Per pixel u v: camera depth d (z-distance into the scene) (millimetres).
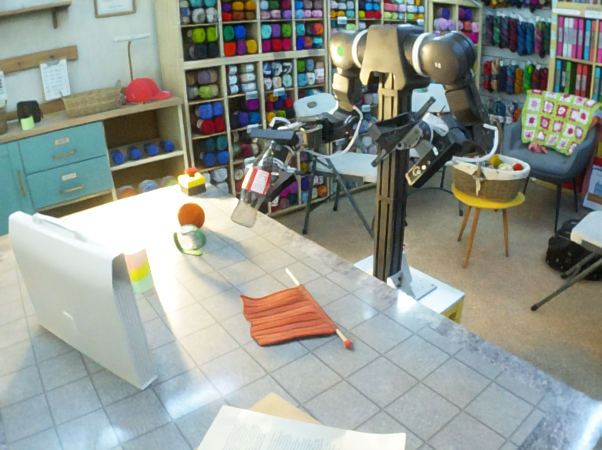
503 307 1959
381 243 1230
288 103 2721
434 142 836
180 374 704
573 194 3144
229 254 1076
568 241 2103
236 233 1179
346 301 883
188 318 846
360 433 580
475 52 890
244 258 1056
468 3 3355
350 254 2493
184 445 570
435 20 3294
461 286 2145
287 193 2930
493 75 3686
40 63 2063
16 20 1936
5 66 1977
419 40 918
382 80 1051
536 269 2238
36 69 2102
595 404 570
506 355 707
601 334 1688
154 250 1105
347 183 3253
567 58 2848
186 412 628
